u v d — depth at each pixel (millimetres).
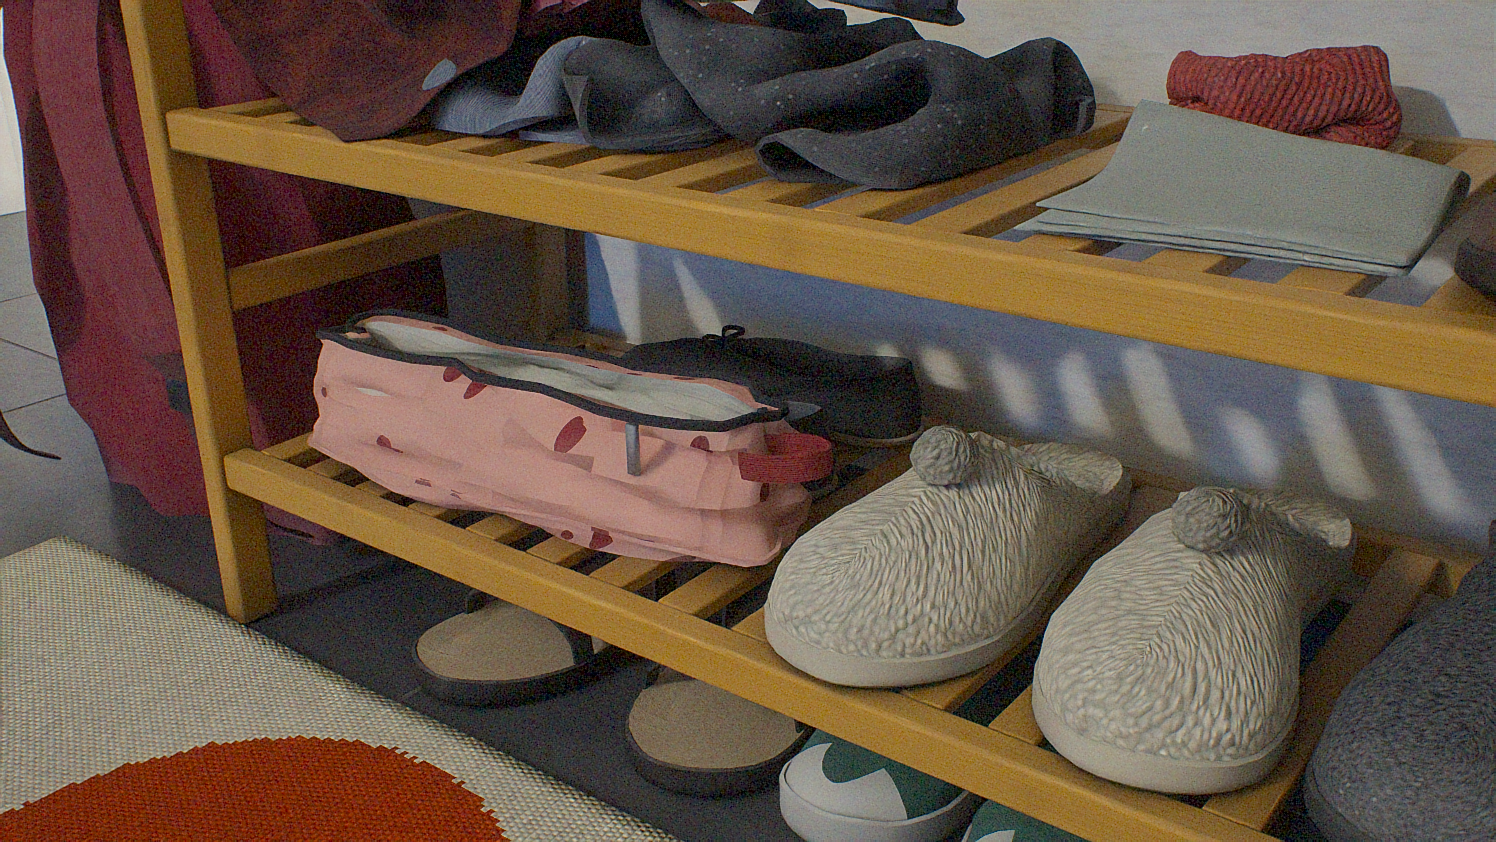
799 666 607
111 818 706
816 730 720
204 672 822
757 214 547
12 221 1852
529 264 1029
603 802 705
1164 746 523
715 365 890
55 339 1018
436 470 767
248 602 882
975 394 889
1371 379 425
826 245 530
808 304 947
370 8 741
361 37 772
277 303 912
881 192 575
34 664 839
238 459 838
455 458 749
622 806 716
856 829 662
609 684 820
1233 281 452
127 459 1017
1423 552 711
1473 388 409
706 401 734
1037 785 549
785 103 608
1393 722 498
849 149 573
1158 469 829
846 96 600
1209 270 470
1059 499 675
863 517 633
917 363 909
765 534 692
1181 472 821
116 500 1060
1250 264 760
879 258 518
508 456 737
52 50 825
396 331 829
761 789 727
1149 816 524
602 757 755
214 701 795
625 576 698
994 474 655
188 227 795
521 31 781
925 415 917
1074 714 539
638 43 824
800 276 944
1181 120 568
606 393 781
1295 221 494
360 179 685
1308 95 607
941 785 682
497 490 736
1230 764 525
